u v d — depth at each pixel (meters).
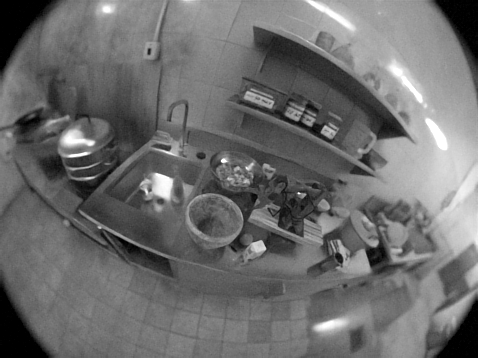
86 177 0.520
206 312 0.832
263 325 0.845
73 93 0.620
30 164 0.404
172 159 0.803
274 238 0.587
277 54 0.565
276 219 0.633
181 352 0.525
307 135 0.557
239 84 0.682
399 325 0.723
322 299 1.114
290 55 0.538
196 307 0.839
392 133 0.596
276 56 0.572
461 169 0.604
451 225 1.137
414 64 0.356
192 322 0.737
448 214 1.196
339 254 0.505
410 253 0.795
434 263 1.271
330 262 0.488
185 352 0.535
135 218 0.440
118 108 0.749
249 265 0.465
